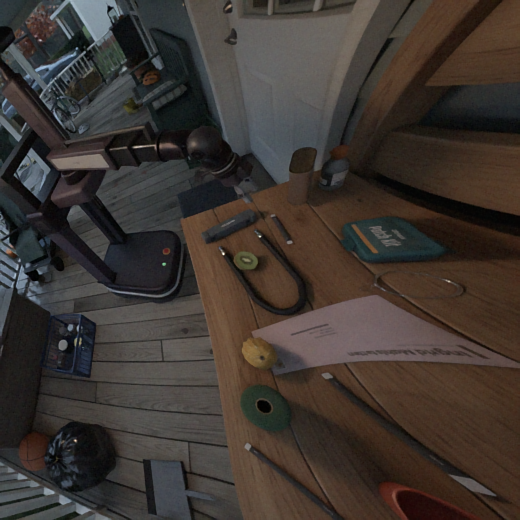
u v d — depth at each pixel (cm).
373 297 32.3
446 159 32.1
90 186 93.3
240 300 49.2
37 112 94.5
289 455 30.0
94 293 189.1
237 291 50.8
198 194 165.6
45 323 199.4
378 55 37.6
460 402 25.5
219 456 79.8
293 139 87.5
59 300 214.6
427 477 24.6
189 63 146.5
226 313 50.2
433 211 33.5
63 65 823.3
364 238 35.0
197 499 76.1
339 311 34.2
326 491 26.9
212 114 168.1
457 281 29.3
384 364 28.8
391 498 23.0
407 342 28.6
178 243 130.3
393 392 27.5
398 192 38.4
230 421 38.0
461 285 29.0
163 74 228.8
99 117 408.2
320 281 38.5
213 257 60.0
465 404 25.4
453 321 27.9
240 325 46.5
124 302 163.8
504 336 26.3
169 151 48.0
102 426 123.9
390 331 29.7
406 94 32.4
